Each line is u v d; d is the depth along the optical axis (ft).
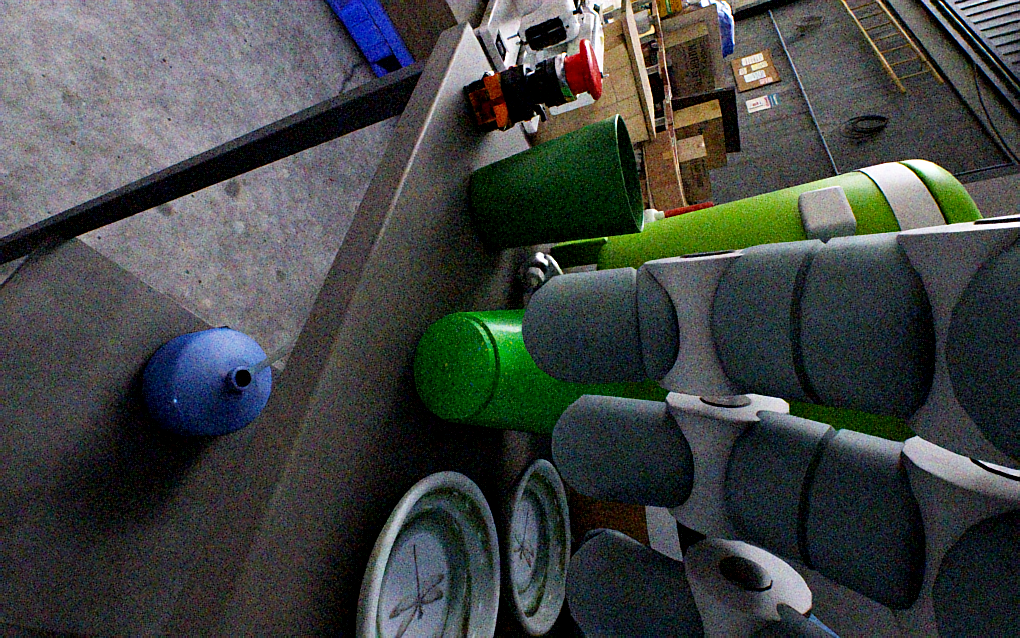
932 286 0.183
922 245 0.185
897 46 20.502
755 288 0.240
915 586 0.225
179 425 2.057
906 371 0.190
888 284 0.194
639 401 0.355
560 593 0.989
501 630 0.890
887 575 0.231
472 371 0.687
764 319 0.233
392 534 0.554
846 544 0.243
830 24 23.217
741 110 22.133
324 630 0.540
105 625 1.852
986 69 17.455
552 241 1.041
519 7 5.538
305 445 0.555
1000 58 17.488
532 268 1.147
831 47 22.193
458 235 0.963
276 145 1.409
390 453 0.686
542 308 0.307
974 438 0.176
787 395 0.245
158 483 2.097
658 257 1.226
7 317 1.728
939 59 18.971
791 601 0.301
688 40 14.617
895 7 21.861
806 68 22.034
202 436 2.300
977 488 0.203
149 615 1.991
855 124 18.486
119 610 1.901
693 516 0.326
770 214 1.160
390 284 0.743
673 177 7.307
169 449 2.158
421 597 0.657
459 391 0.696
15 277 1.765
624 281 0.296
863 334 0.198
